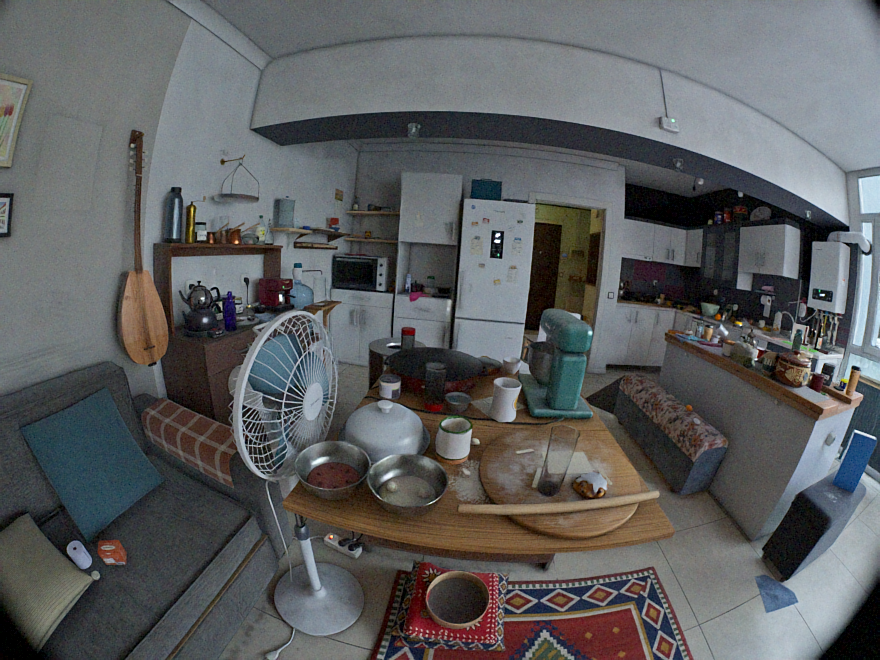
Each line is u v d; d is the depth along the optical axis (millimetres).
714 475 1149
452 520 493
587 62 1306
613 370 3532
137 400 920
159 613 270
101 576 247
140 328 910
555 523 454
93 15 355
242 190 1702
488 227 2752
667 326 3336
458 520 493
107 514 427
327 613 678
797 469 593
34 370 464
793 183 1113
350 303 3191
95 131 636
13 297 384
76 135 551
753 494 815
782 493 618
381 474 571
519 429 840
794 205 1289
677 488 1224
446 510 520
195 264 1395
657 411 1664
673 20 806
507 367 1270
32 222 444
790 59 521
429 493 523
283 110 1585
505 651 551
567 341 856
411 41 1430
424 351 1224
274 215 2099
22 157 332
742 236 2262
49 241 536
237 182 1640
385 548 1076
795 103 773
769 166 1153
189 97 1089
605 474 583
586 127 1396
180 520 599
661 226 3440
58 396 480
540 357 1034
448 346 3068
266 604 662
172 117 1028
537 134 1623
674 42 956
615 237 3225
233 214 1657
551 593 808
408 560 1020
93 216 734
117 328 840
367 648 575
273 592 727
